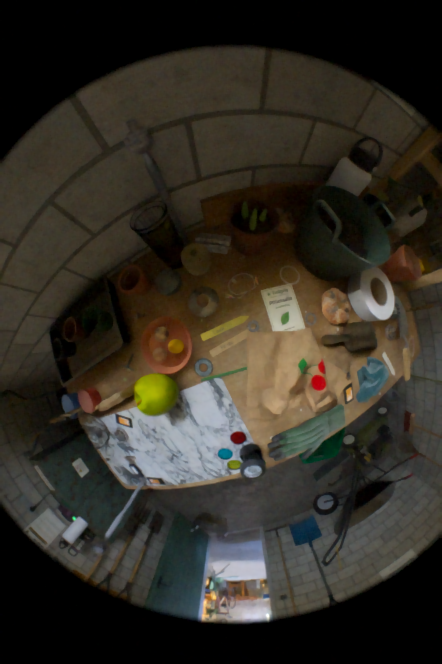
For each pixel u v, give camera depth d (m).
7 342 0.170
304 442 0.300
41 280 0.172
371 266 0.198
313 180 0.256
